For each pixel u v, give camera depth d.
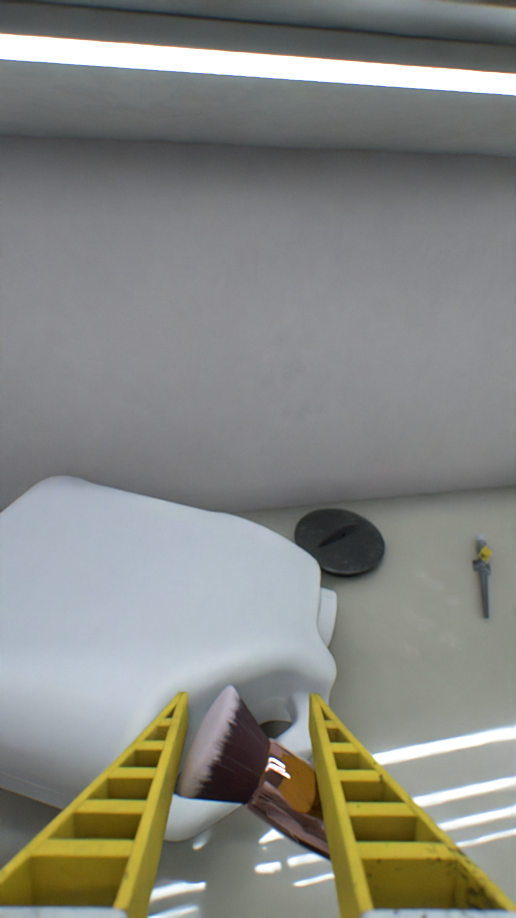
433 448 0.451
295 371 0.367
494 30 0.110
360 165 0.281
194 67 0.117
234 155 0.266
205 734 0.127
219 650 0.194
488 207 0.312
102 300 0.305
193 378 0.354
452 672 0.293
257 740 0.132
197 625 0.203
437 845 0.092
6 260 0.280
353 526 0.401
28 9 0.099
